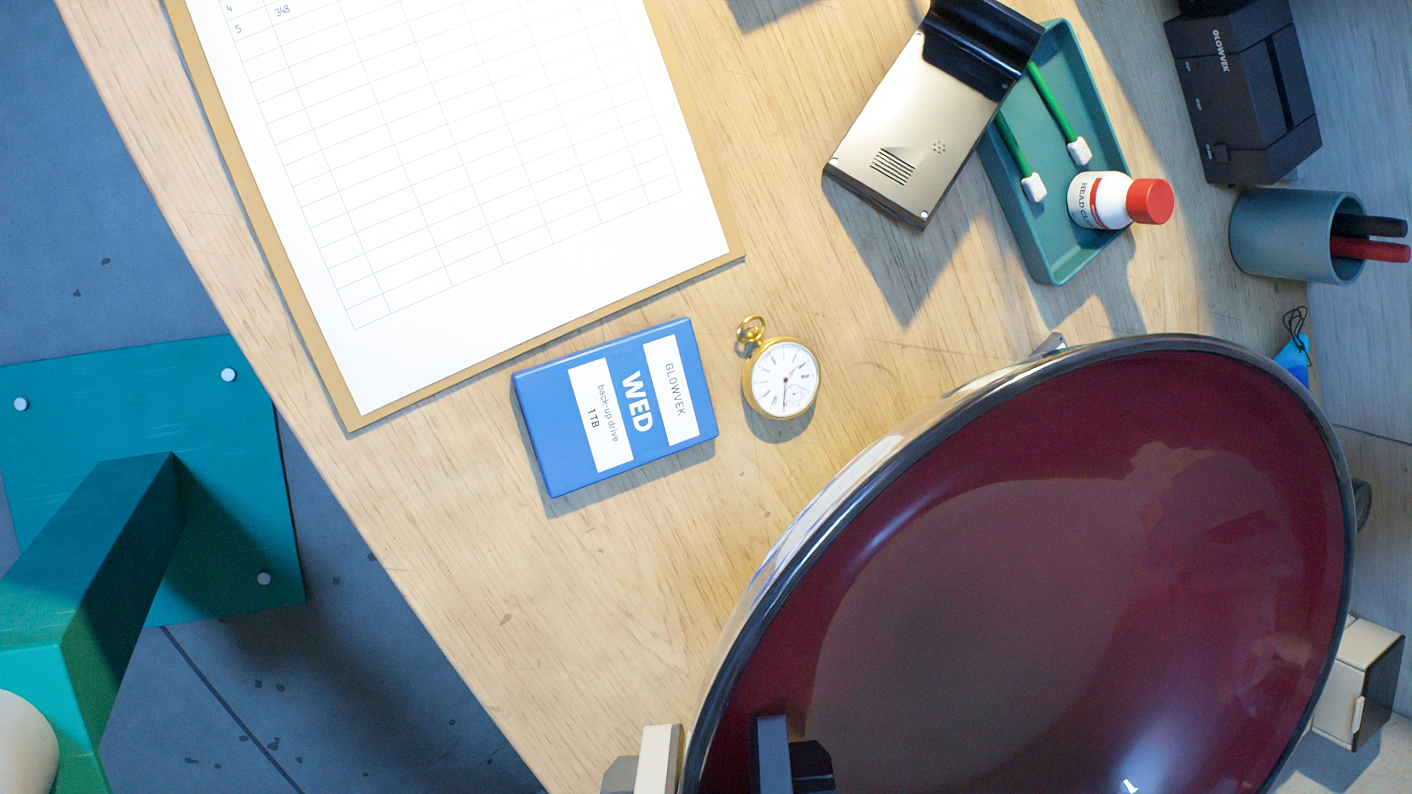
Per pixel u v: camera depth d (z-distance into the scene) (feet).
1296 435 0.484
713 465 1.668
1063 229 1.865
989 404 0.387
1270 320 2.251
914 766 0.609
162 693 3.664
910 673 0.584
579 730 1.676
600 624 1.647
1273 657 0.579
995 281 1.835
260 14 1.206
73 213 3.156
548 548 1.577
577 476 1.538
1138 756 0.629
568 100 1.416
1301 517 0.530
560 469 1.523
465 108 1.357
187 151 1.221
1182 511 0.577
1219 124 1.905
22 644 1.643
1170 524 0.585
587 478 1.545
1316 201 1.876
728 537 1.712
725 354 1.632
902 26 1.633
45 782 1.555
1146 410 0.517
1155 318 2.053
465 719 4.265
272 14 1.213
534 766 1.656
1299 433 0.480
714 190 1.547
